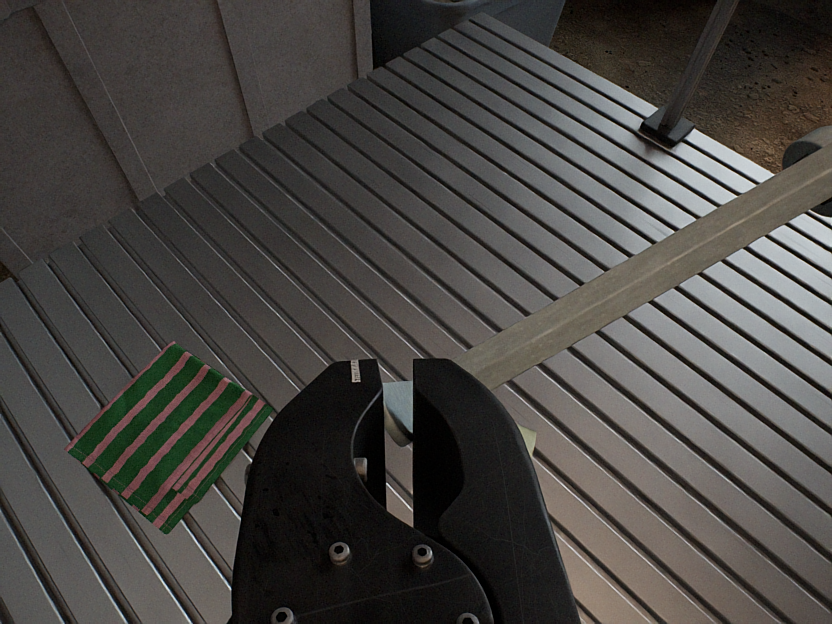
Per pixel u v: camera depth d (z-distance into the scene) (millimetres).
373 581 103
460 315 652
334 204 742
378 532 113
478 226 726
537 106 861
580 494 553
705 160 804
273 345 625
